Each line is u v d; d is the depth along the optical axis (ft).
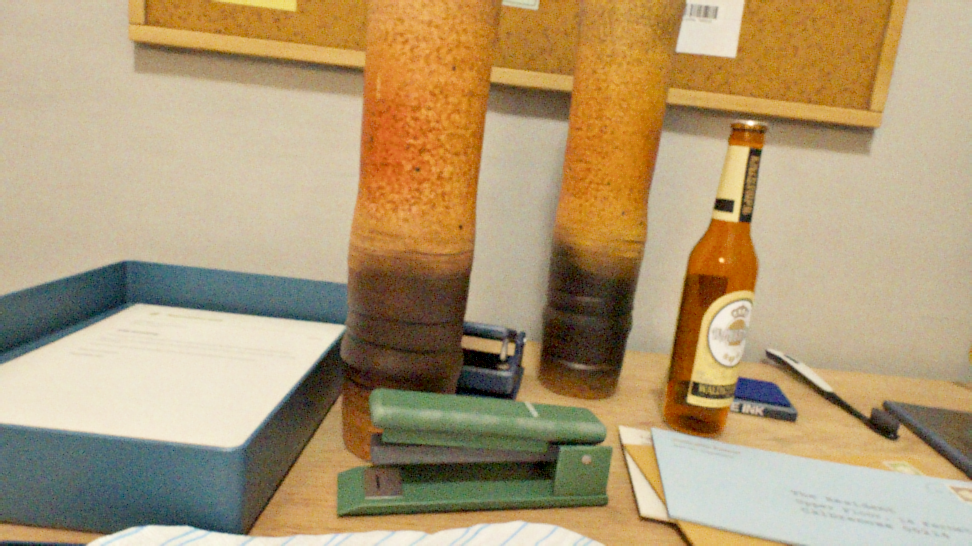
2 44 1.942
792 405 1.666
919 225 2.139
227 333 1.742
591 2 1.464
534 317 2.165
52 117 1.989
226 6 1.896
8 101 1.976
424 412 1.035
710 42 1.951
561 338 1.613
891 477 1.328
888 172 2.100
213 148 2.022
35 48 1.947
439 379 1.187
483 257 2.118
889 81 1.980
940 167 2.101
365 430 1.184
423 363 1.159
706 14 1.934
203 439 1.142
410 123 1.073
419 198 1.099
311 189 2.057
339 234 2.089
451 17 1.045
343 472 1.130
